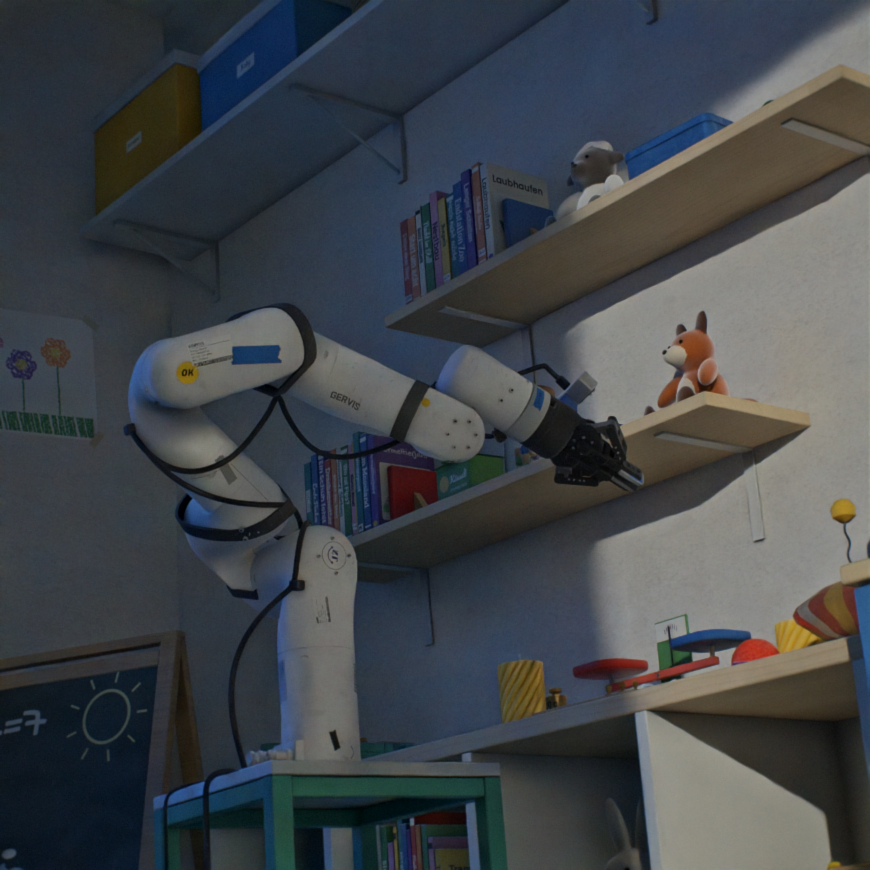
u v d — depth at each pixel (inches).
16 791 133.00
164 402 83.29
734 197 111.97
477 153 138.42
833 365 107.54
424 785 81.46
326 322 152.00
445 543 129.24
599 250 118.45
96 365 167.08
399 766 81.00
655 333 120.07
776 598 108.60
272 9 143.97
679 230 116.24
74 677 135.44
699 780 94.86
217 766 156.14
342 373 87.39
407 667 136.62
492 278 121.75
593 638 120.82
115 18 180.09
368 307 147.33
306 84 141.05
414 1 130.55
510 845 104.52
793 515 108.43
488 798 83.03
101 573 161.17
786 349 110.67
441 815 113.32
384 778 80.46
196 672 161.07
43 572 157.65
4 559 155.71
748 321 113.52
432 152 143.16
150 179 155.39
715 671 90.42
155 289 173.65
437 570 135.31
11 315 163.00
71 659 137.28
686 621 106.08
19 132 169.19
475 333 131.47
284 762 77.97
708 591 113.09
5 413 159.78
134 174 158.96
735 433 108.48
